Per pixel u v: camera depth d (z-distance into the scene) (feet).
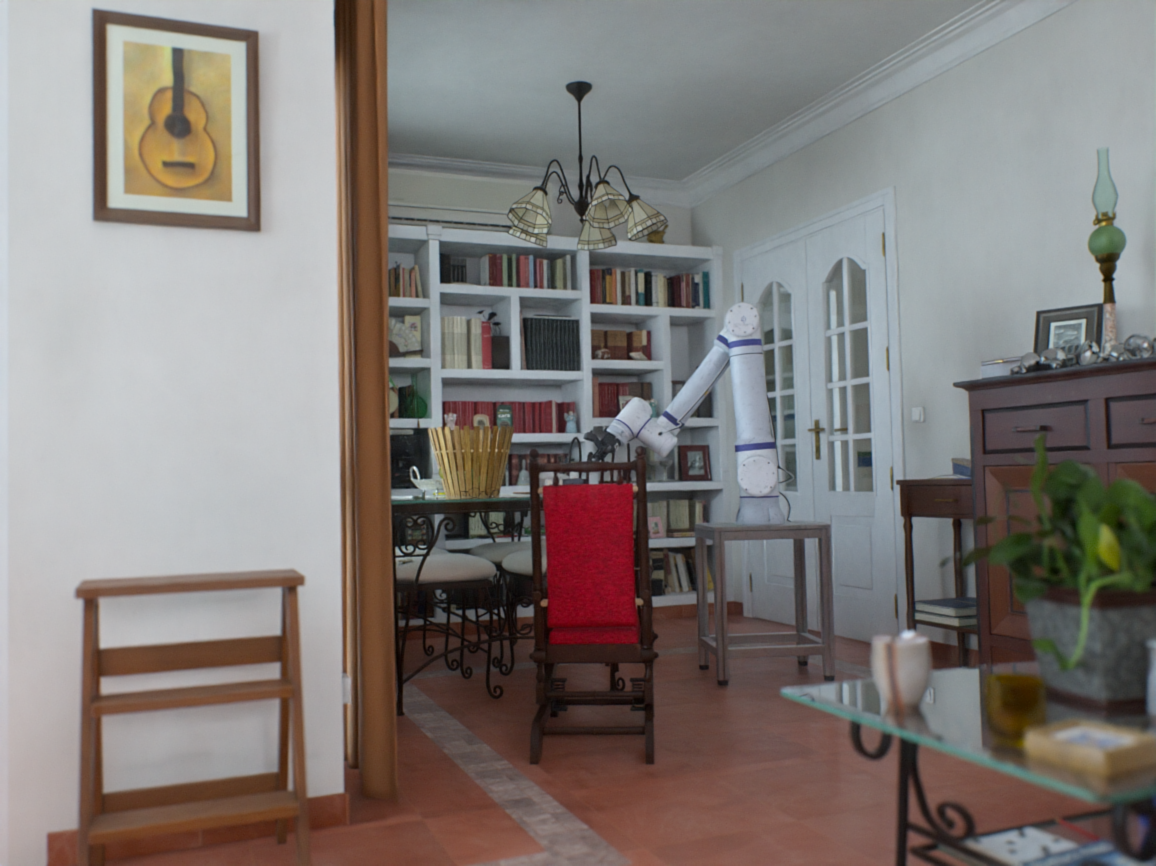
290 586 6.744
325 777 7.925
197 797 7.258
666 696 12.301
